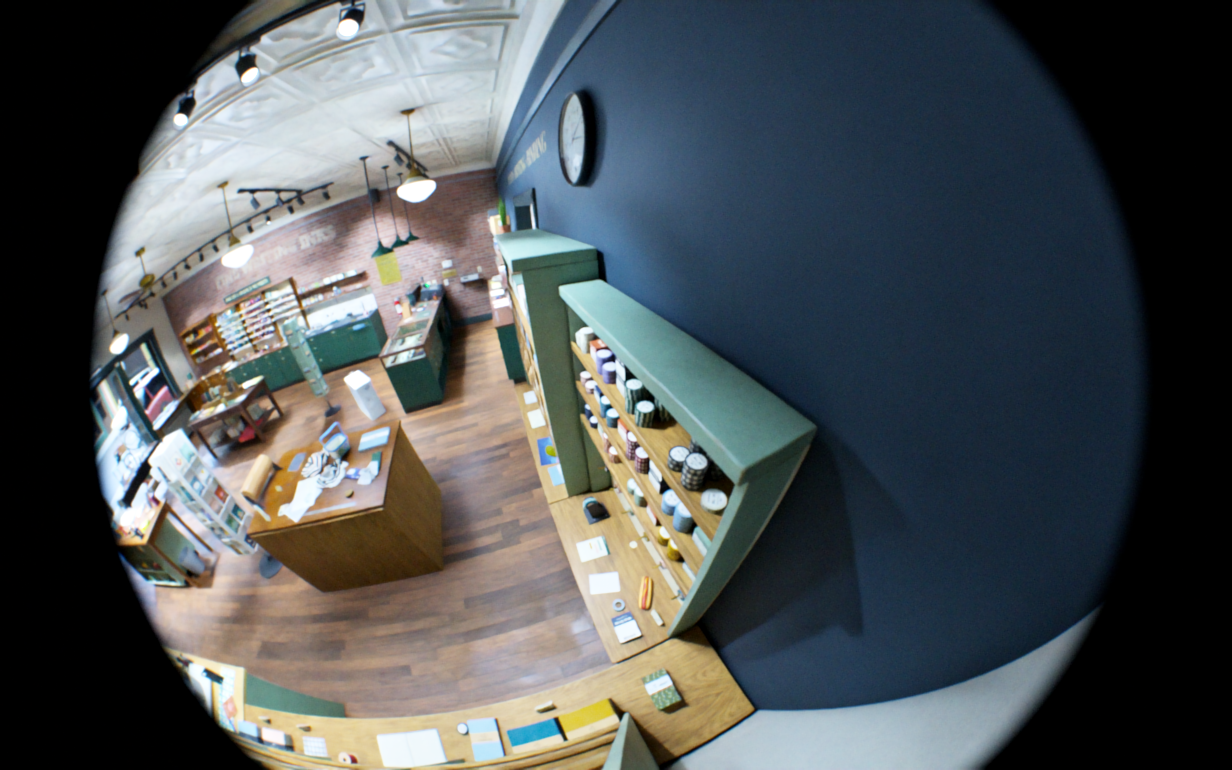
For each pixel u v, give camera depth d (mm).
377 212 4135
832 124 230
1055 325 92
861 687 297
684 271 600
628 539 1331
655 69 441
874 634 295
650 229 670
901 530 271
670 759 530
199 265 2231
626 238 794
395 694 1010
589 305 777
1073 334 76
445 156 3426
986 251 141
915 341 235
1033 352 117
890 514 287
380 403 3462
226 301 2967
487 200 5007
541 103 1177
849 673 331
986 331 160
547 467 1720
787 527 483
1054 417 100
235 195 1201
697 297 585
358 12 305
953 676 143
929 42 84
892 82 145
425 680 1156
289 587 1361
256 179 1226
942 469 220
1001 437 154
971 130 104
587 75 691
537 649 1470
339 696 832
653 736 610
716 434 367
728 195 425
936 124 132
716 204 456
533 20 782
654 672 782
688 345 572
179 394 2358
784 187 329
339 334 4353
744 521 424
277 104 584
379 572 1609
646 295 780
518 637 1527
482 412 3569
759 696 649
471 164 4436
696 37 321
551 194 1408
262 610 1061
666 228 611
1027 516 118
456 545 2081
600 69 615
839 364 337
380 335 4960
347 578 1498
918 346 233
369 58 688
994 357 156
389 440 1842
